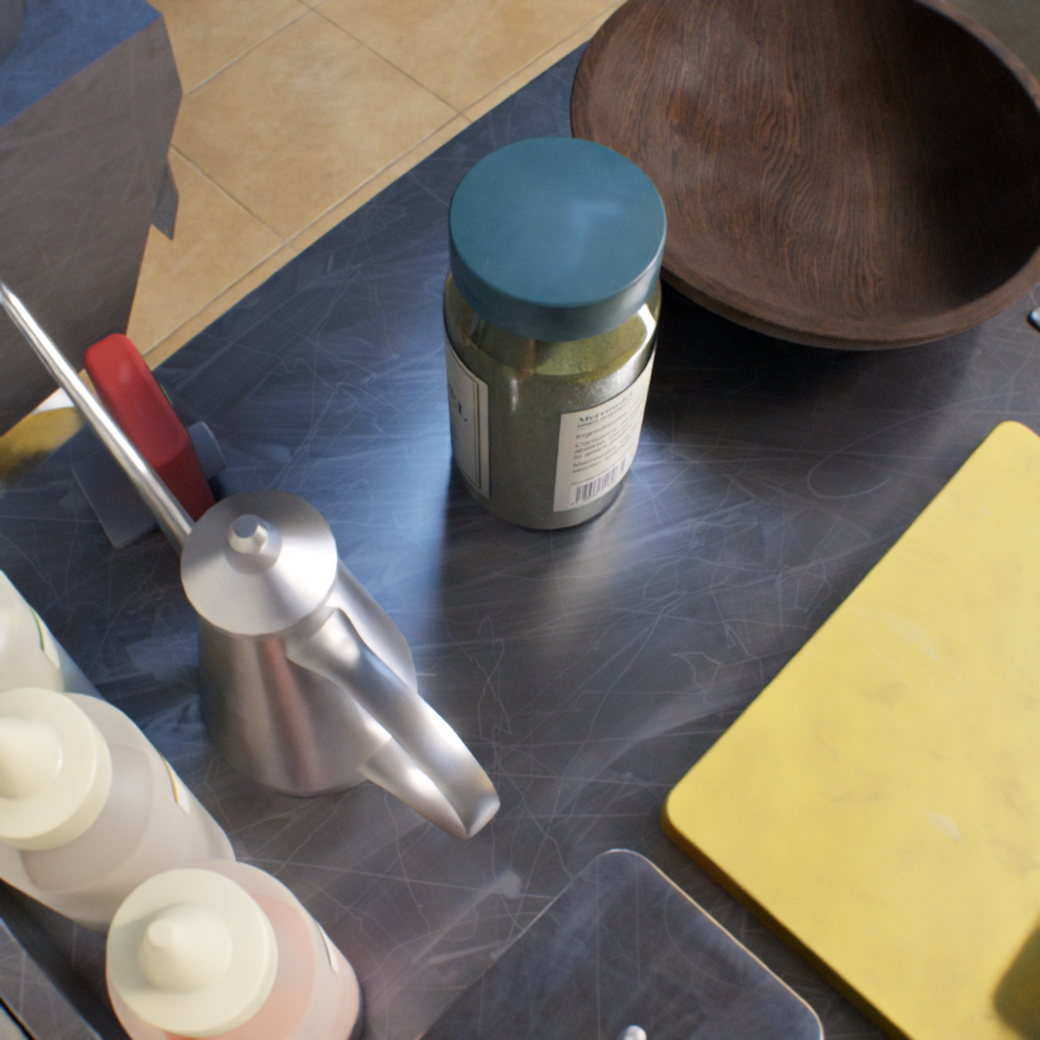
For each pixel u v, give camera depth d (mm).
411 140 1866
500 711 562
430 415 624
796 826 521
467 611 582
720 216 661
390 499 605
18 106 738
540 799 546
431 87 1913
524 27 1973
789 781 530
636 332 494
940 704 544
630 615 582
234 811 541
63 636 573
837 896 509
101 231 865
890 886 511
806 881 512
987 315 570
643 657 573
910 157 677
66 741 370
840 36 685
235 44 1953
